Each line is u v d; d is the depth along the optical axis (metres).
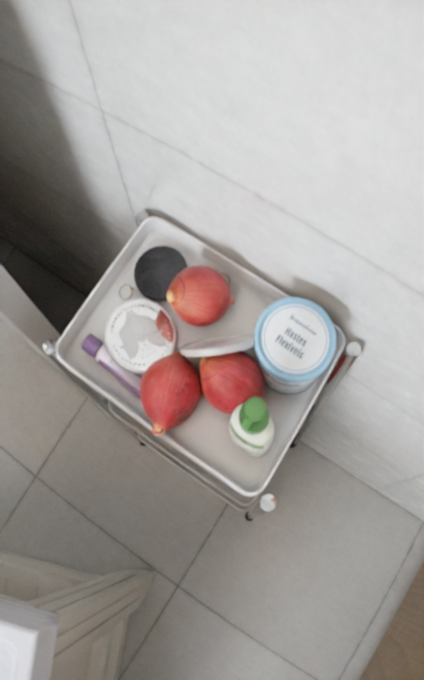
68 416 1.376
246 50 0.368
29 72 0.586
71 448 1.351
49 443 1.355
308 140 0.413
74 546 1.275
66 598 0.681
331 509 1.293
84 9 0.430
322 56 0.332
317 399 0.876
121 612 0.908
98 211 0.846
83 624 0.656
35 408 1.384
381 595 1.225
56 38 0.493
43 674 0.443
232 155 0.495
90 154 0.682
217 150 0.503
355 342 0.648
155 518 1.295
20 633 0.427
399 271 0.485
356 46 0.309
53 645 0.463
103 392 0.620
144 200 0.703
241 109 0.430
